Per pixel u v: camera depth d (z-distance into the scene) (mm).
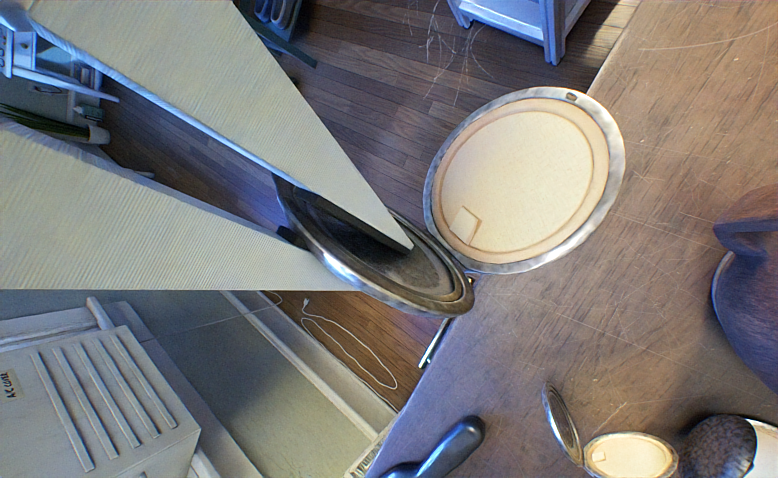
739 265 170
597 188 78
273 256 54
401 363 1355
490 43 1076
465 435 302
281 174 55
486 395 307
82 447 707
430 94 1199
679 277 228
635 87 232
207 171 1985
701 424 215
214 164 1941
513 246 90
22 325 1057
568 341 267
